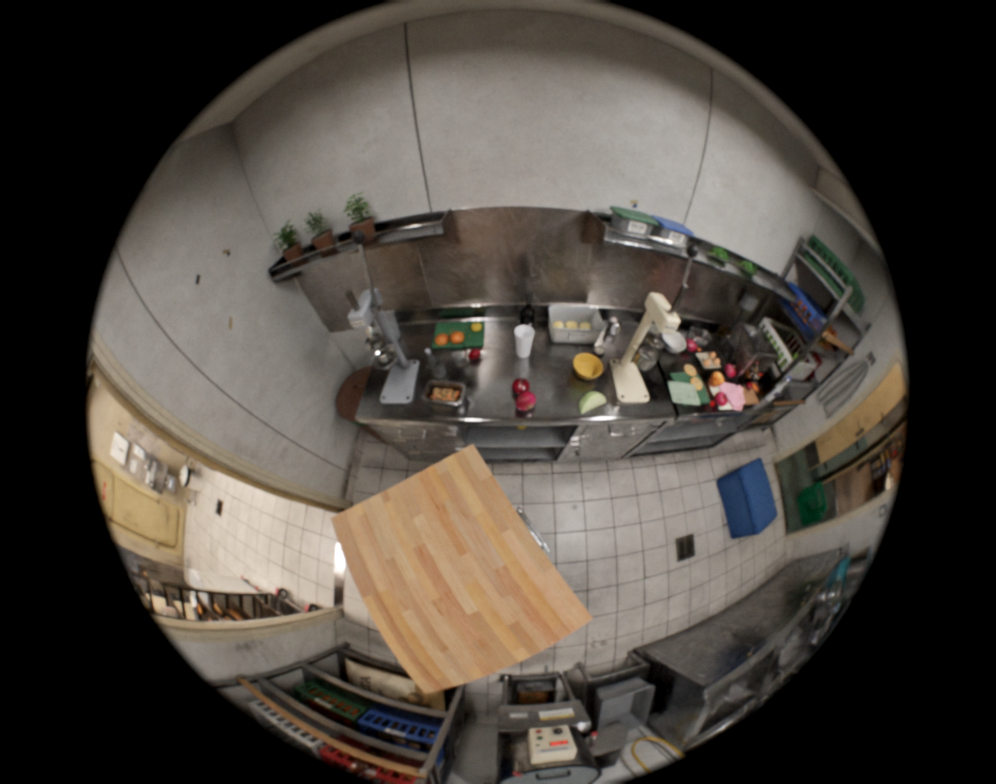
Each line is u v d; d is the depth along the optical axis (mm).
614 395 1022
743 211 541
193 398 449
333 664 707
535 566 640
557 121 474
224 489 1515
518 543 685
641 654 782
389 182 675
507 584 612
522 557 659
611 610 1113
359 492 1642
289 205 632
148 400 213
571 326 1204
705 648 498
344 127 411
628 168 589
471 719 597
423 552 671
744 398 962
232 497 1484
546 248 963
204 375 508
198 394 476
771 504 1020
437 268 1058
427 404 1034
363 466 1762
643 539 1369
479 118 479
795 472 1322
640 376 1054
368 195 706
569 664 905
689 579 1119
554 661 934
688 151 429
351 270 1019
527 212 820
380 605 556
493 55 231
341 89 245
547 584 604
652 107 318
